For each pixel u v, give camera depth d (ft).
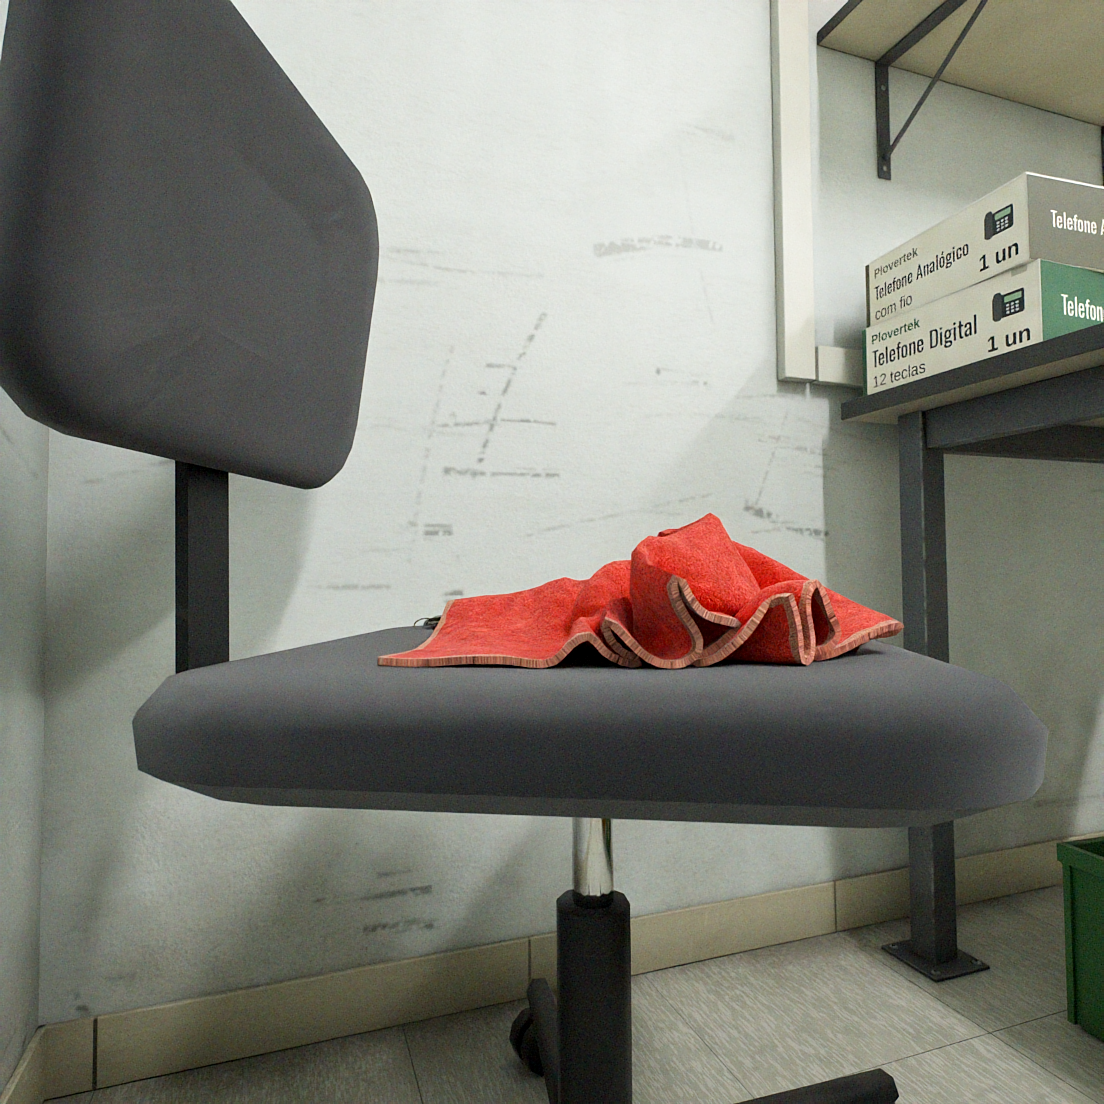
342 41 2.828
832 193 3.603
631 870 3.106
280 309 1.895
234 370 1.728
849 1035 2.661
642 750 0.934
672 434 3.251
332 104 2.806
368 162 2.844
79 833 2.438
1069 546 4.070
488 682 1.069
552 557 3.039
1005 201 2.685
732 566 1.391
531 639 1.498
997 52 3.658
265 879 2.624
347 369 2.286
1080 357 2.414
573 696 0.984
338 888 2.707
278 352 1.911
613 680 1.065
